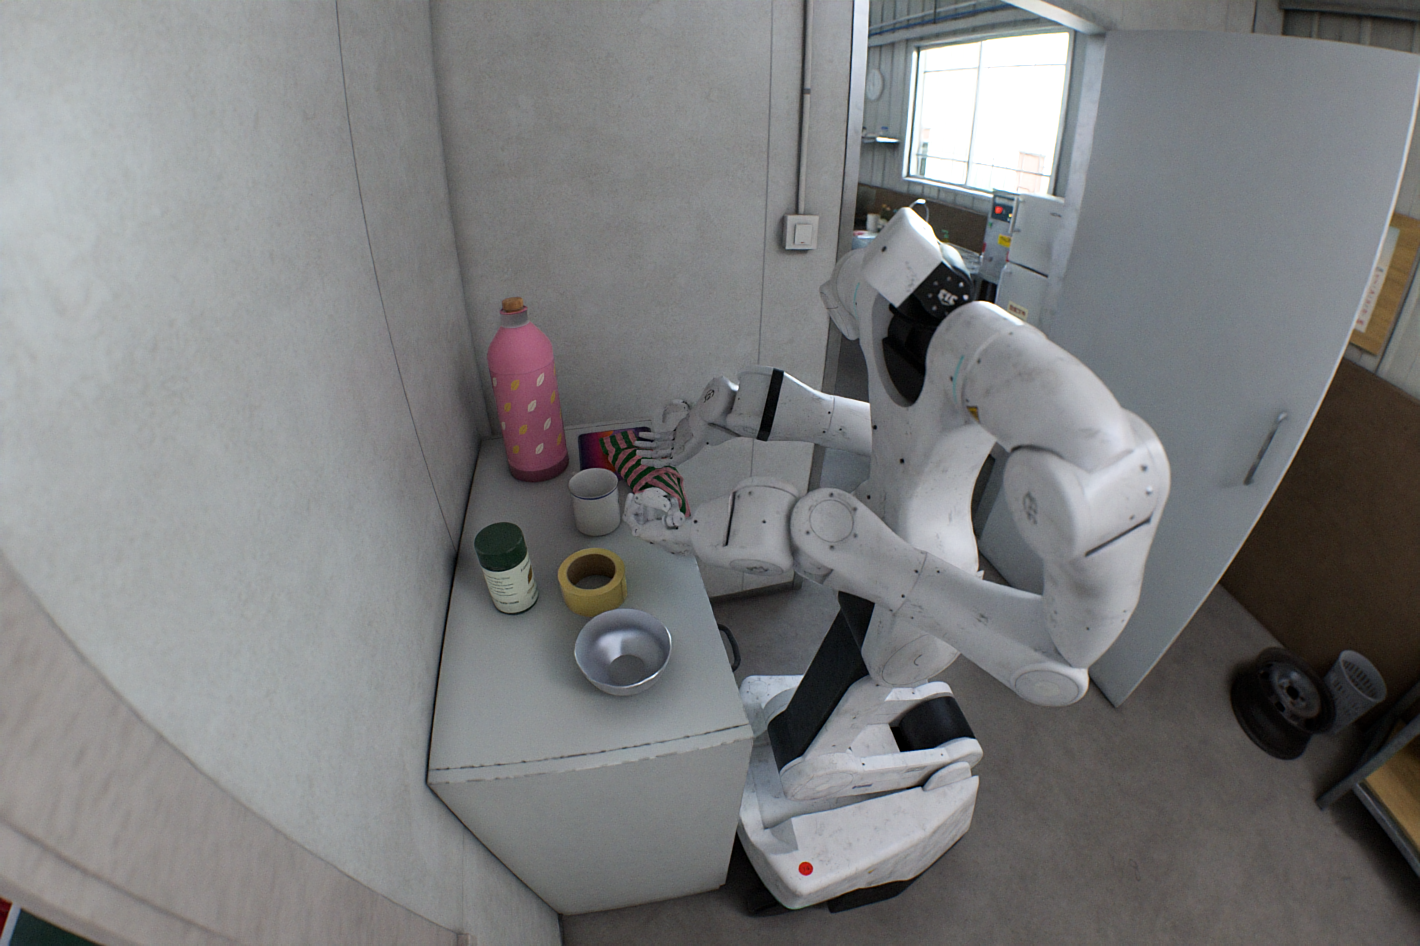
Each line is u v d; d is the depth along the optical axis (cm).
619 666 69.8
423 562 71.5
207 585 26.2
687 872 93.8
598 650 70.5
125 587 19.0
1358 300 62.2
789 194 121.2
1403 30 58.9
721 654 72.5
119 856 13.0
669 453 100.2
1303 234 71.8
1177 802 109.6
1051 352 35.1
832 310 73.8
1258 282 86.4
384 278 65.4
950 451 51.8
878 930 98.6
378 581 54.8
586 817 66.4
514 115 98.3
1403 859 59.3
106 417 18.9
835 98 109.8
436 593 75.0
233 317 31.5
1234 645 153.9
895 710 110.7
